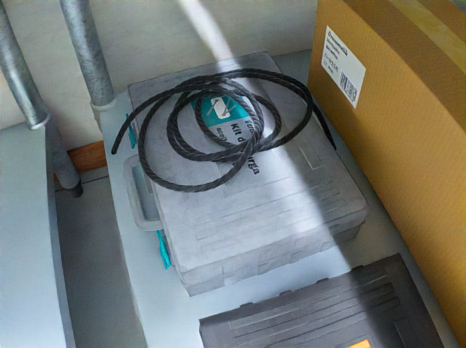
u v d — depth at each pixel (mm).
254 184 439
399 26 426
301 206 423
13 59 501
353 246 480
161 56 690
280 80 529
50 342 406
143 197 529
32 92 562
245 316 352
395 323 340
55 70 629
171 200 430
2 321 417
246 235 402
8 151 584
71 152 780
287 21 718
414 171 423
